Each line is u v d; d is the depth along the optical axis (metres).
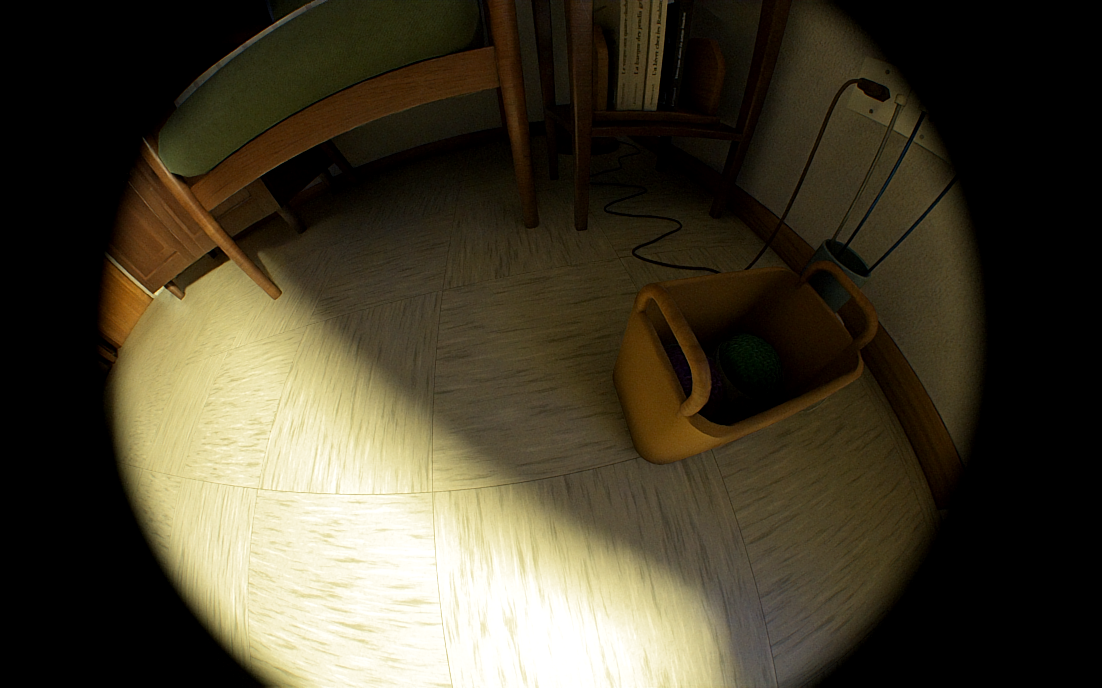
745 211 0.447
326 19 0.136
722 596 0.150
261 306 0.459
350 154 0.802
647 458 0.223
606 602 0.164
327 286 0.456
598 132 0.319
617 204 0.517
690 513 0.200
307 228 0.683
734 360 0.222
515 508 0.221
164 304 0.690
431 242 0.492
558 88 0.775
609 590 0.170
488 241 0.470
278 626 0.128
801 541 0.159
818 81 0.193
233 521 0.192
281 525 0.200
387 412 0.287
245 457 0.249
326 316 0.401
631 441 0.248
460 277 0.416
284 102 0.195
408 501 0.227
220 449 0.254
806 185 0.296
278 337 0.387
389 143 0.819
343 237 0.579
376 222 0.595
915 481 0.142
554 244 0.445
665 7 0.201
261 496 0.219
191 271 0.841
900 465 0.162
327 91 0.217
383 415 0.285
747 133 0.317
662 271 0.386
